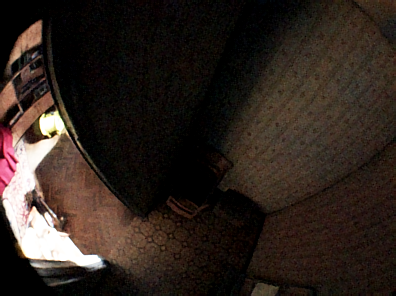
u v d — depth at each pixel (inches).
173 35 15.17
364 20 13.33
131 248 45.09
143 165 31.18
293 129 41.33
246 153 55.56
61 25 2.32
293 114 38.52
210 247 61.08
